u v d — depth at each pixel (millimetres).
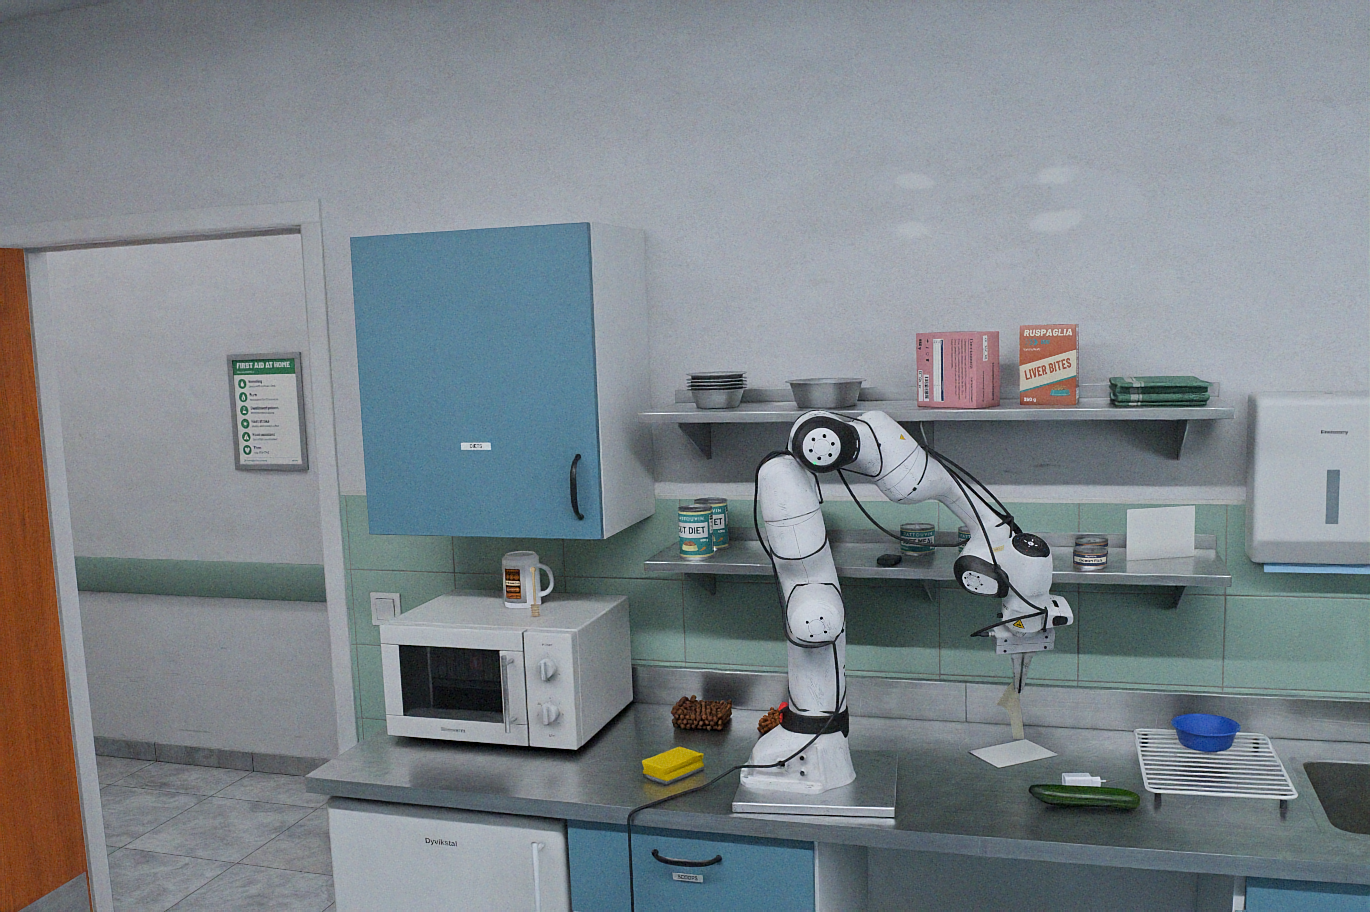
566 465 2597
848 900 2614
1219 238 2496
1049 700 2694
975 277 2647
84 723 3648
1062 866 2732
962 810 2272
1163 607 2622
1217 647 2600
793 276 2761
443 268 2620
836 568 2544
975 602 2737
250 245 4794
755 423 2830
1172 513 2492
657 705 2955
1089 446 2624
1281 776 2360
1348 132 2400
